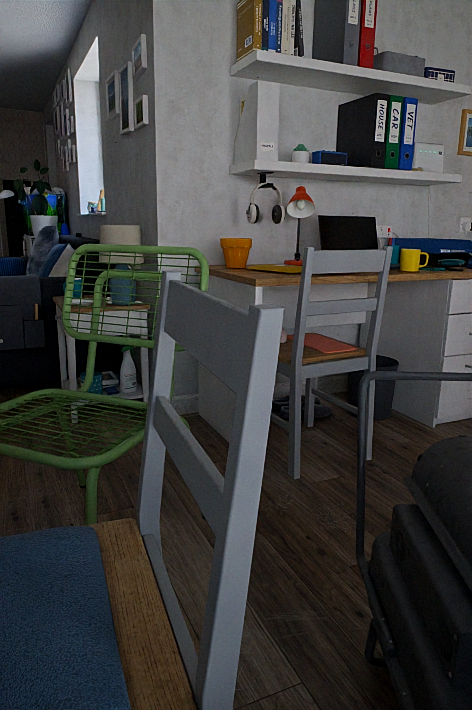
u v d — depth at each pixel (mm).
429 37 2717
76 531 782
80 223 4471
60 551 734
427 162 2707
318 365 1925
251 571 1425
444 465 1044
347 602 1313
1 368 2772
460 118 2918
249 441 465
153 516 850
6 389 2937
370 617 1264
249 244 2277
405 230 2932
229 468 483
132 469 2005
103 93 3164
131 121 2570
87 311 2356
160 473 837
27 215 4928
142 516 843
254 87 2163
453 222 3066
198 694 528
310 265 1752
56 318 2511
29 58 4393
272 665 1122
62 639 584
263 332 445
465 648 750
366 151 2420
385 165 2434
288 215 2607
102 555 765
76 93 4188
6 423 1350
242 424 461
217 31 2266
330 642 1186
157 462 830
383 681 1086
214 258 2494
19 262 4144
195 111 2303
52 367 2881
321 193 2657
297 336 1831
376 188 2789
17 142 6488
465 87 2552
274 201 2558
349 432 2397
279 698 1044
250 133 2234
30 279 2749
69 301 1670
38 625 603
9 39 3941
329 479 1951
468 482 957
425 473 1083
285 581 1387
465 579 823
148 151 2379
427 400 2481
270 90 2155
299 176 2483
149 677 561
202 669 518
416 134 2818
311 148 2577
